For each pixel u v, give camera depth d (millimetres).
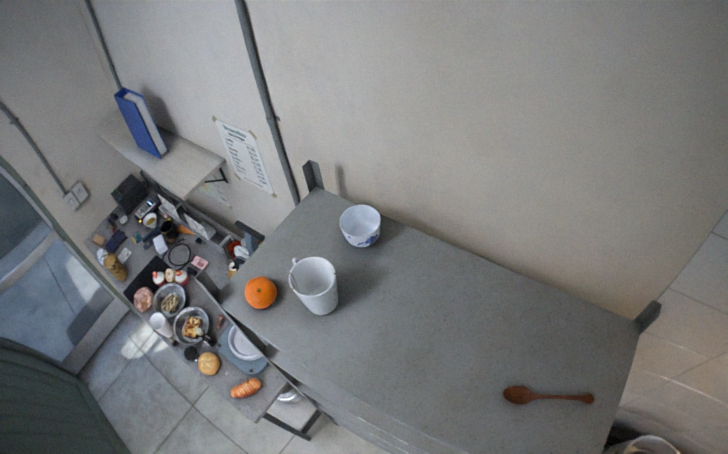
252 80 992
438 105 723
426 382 664
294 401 1902
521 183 736
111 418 1907
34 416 1343
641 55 430
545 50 528
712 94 380
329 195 999
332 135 966
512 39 548
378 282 819
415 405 634
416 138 815
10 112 1274
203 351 1443
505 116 655
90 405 1839
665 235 590
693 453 1023
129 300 1608
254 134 1180
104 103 1790
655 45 403
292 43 816
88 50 1545
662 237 598
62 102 1515
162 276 1653
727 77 353
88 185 1859
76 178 1761
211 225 1860
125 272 1693
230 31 899
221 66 1028
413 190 938
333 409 1251
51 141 1526
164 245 1790
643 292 712
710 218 495
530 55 549
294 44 815
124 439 1815
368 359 704
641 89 465
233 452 1848
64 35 1374
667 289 650
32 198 1524
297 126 1023
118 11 1163
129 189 1972
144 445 1805
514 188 755
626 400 1035
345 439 1930
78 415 1628
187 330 1477
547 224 766
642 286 704
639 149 531
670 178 518
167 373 2203
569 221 725
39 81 1348
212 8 871
